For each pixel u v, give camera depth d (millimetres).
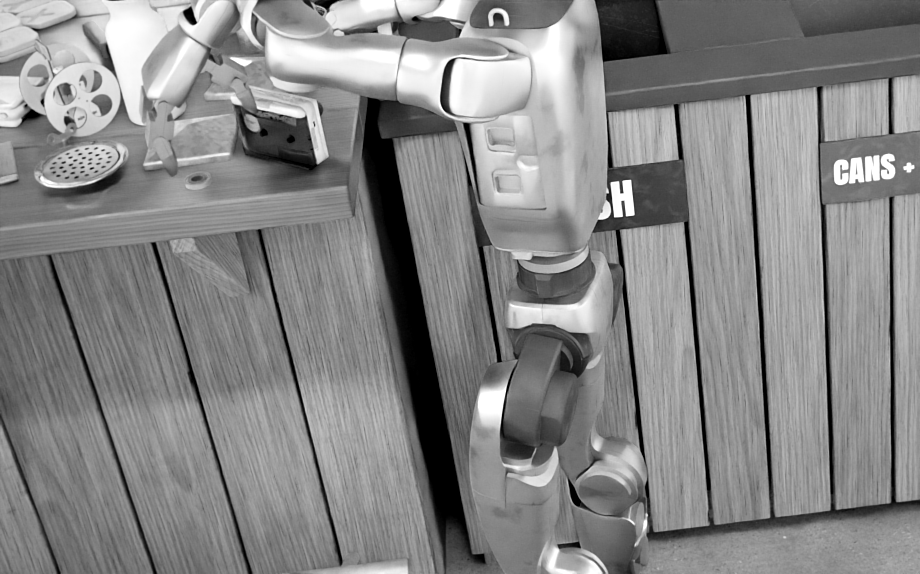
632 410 2486
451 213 2280
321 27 1668
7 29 2326
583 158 1813
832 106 2234
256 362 2295
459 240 2305
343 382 2324
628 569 2331
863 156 2274
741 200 2303
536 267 1910
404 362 2446
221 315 2249
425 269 2326
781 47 2253
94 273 2198
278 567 2498
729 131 2243
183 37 1771
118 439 2347
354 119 2022
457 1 1958
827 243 2353
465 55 1633
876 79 2207
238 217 1893
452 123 2195
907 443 2559
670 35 2320
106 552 2456
